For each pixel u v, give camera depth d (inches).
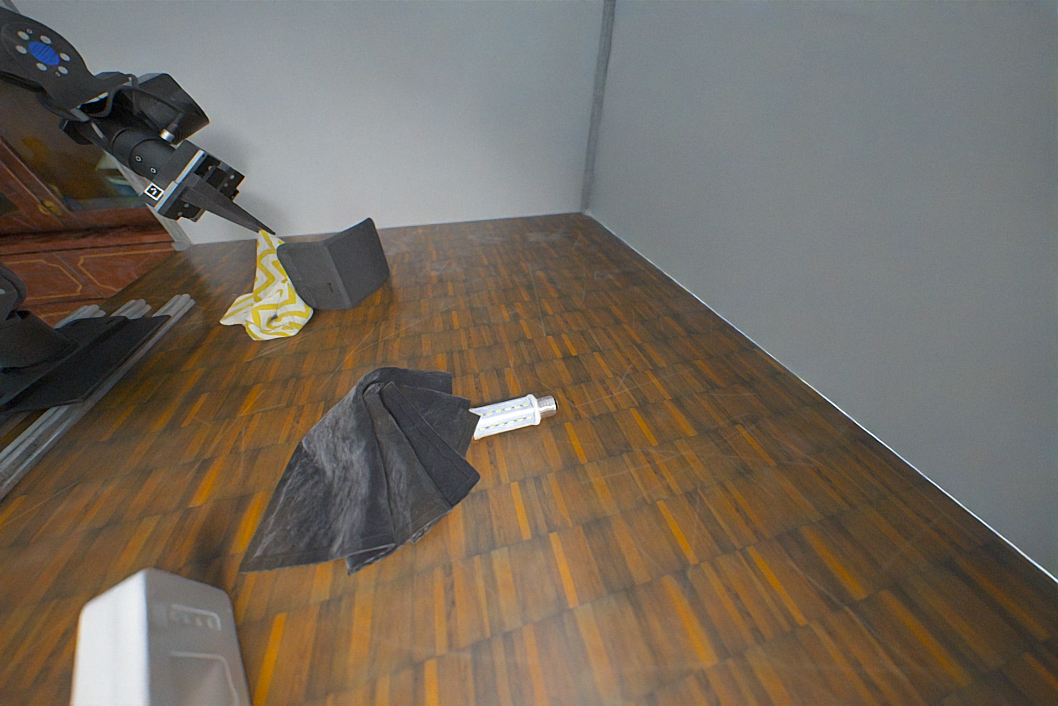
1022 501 10.46
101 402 15.48
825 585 9.97
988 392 10.78
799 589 9.89
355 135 28.17
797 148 15.16
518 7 25.43
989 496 11.15
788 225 16.18
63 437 13.96
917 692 8.20
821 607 9.55
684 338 19.57
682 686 8.29
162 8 21.06
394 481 11.70
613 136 30.00
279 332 19.29
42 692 8.13
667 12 21.22
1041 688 8.24
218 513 11.55
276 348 18.65
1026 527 10.46
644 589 9.88
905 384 12.85
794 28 14.38
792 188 15.69
